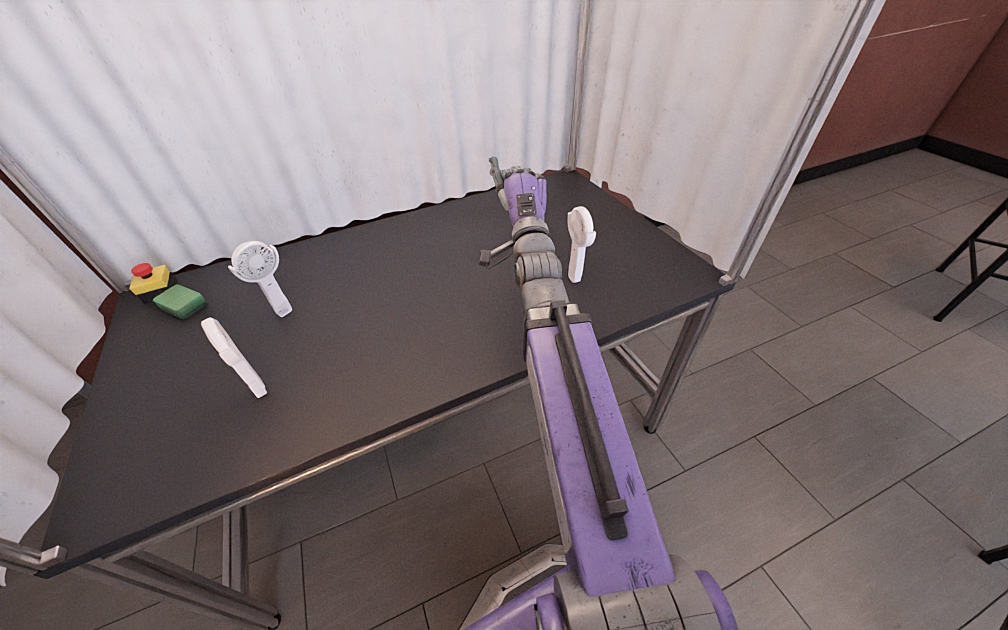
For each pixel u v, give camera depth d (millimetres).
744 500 1277
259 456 686
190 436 718
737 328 1793
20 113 778
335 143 1059
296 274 1041
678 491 1305
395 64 999
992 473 1304
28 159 816
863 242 2202
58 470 1444
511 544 1215
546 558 968
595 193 1276
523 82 1154
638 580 387
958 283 1939
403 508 1302
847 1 611
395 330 884
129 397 785
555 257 670
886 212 2397
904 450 1370
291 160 1024
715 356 1688
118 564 653
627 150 1172
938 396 1511
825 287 1958
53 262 882
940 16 2195
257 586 1164
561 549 1013
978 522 1205
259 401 766
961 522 1207
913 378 1571
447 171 1235
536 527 1246
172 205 974
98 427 739
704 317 1021
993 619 1044
